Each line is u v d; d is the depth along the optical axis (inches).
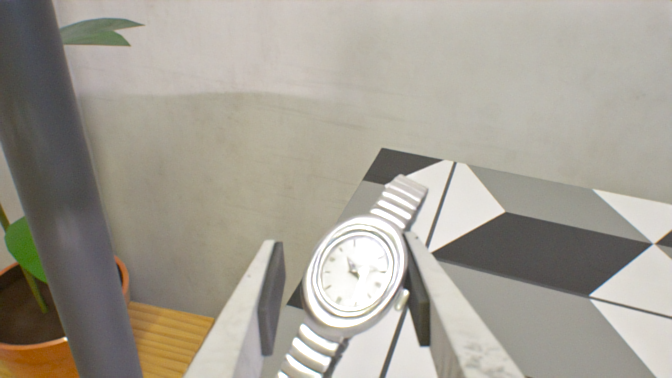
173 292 54.32
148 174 46.88
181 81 40.84
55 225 5.13
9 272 32.69
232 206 45.89
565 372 16.27
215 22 37.45
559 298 18.99
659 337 17.60
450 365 3.01
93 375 6.32
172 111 42.56
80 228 5.27
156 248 51.61
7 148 4.72
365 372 16.02
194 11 37.50
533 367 16.39
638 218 23.41
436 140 37.09
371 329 17.46
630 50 30.63
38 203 4.99
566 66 32.10
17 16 4.14
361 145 39.06
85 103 44.83
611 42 30.71
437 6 32.52
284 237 45.95
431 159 27.26
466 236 21.88
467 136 36.26
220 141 42.69
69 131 4.83
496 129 35.41
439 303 3.41
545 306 18.63
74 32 21.06
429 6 32.66
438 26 33.11
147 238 51.26
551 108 33.64
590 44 31.09
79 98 44.64
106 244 5.67
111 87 43.14
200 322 38.83
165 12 38.21
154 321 38.76
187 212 47.87
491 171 26.44
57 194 4.98
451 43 33.40
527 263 20.57
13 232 24.19
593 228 22.66
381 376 15.92
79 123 4.97
